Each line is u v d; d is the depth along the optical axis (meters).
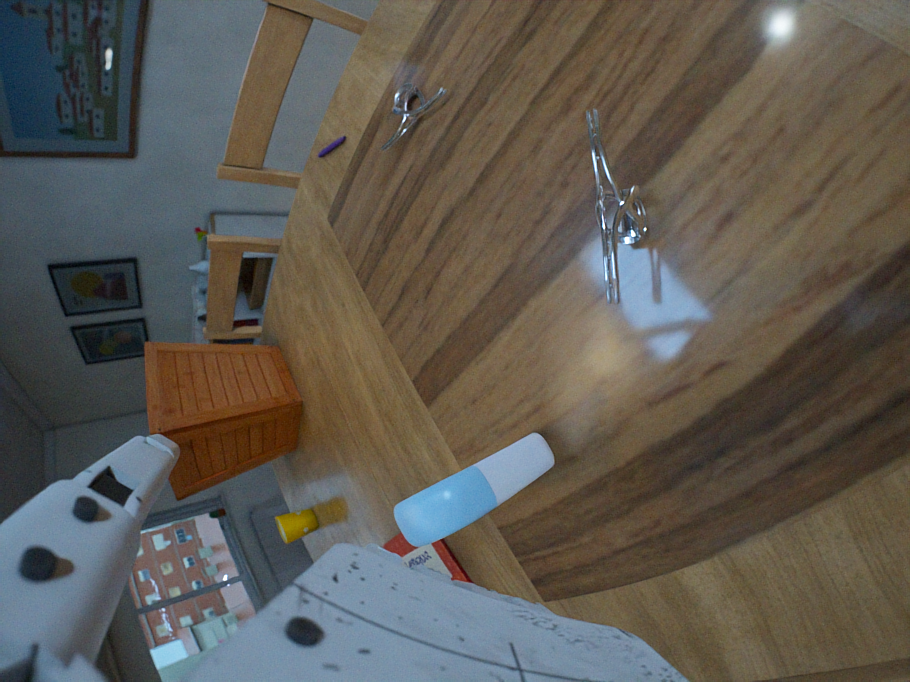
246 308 1.948
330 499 0.645
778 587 0.135
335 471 0.593
